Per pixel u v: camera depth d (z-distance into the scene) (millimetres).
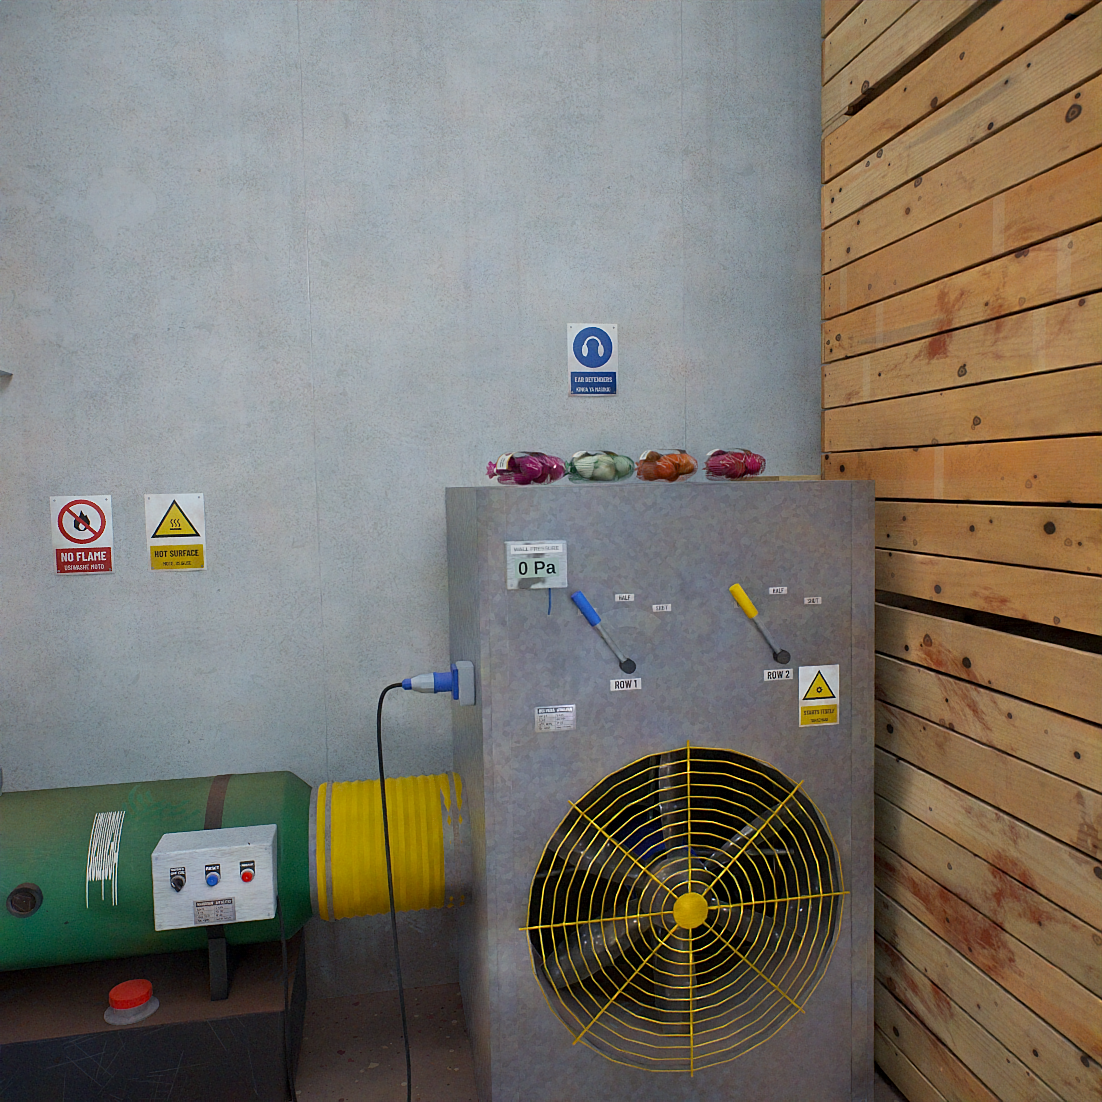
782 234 2953
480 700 1992
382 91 2693
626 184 2847
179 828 2203
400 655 2807
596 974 2936
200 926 2188
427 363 2767
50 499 2590
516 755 1991
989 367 1876
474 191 2761
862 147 2326
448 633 2830
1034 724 1783
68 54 2531
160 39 2572
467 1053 2545
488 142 2759
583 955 2151
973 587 1950
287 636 2740
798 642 2100
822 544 2095
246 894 2107
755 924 2225
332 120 2671
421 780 2438
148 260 2602
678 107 2862
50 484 2590
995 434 1865
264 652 2730
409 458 2774
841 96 2420
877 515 2314
